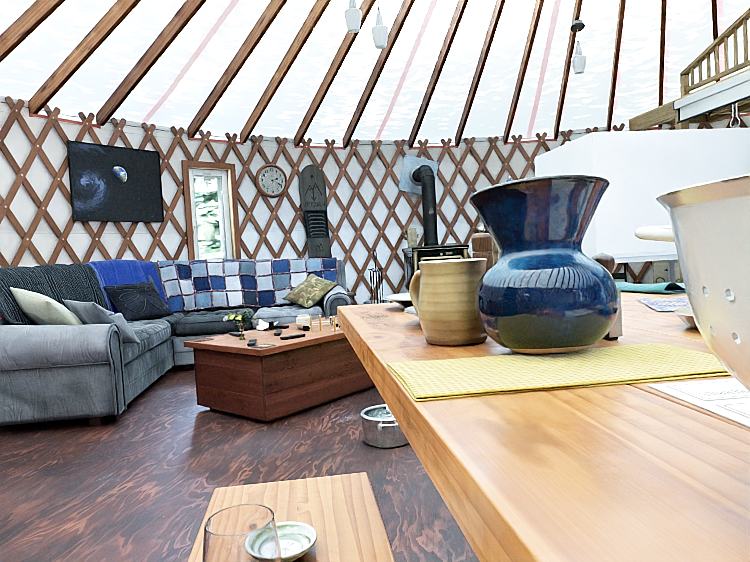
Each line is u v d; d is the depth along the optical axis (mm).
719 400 345
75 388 2928
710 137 4019
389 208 6944
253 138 6226
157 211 5471
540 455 274
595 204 501
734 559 177
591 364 460
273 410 2855
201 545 792
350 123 6437
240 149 6170
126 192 5219
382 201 6948
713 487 229
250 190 6243
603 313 475
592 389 391
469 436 307
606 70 5868
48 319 3025
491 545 231
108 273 4666
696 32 5243
